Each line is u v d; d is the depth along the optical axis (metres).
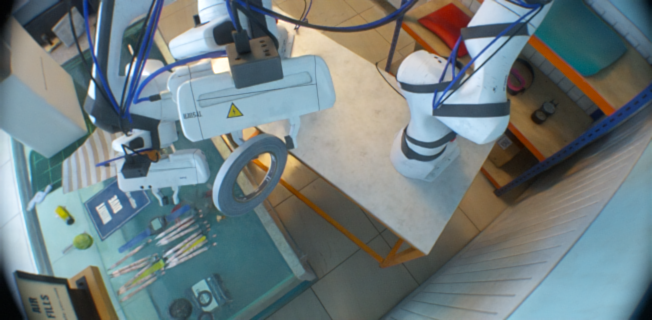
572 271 0.559
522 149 1.735
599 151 1.186
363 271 1.560
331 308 1.487
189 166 0.668
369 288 1.526
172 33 2.247
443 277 1.364
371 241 1.622
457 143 0.954
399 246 1.483
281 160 0.452
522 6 0.473
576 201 0.908
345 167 0.930
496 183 1.662
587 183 0.971
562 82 1.405
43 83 0.696
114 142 0.594
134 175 0.527
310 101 0.400
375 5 2.356
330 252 1.599
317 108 0.406
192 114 0.363
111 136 0.803
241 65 0.241
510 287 0.731
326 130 0.983
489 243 1.308
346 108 1.018
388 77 1.070
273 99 0.386
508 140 1.592
